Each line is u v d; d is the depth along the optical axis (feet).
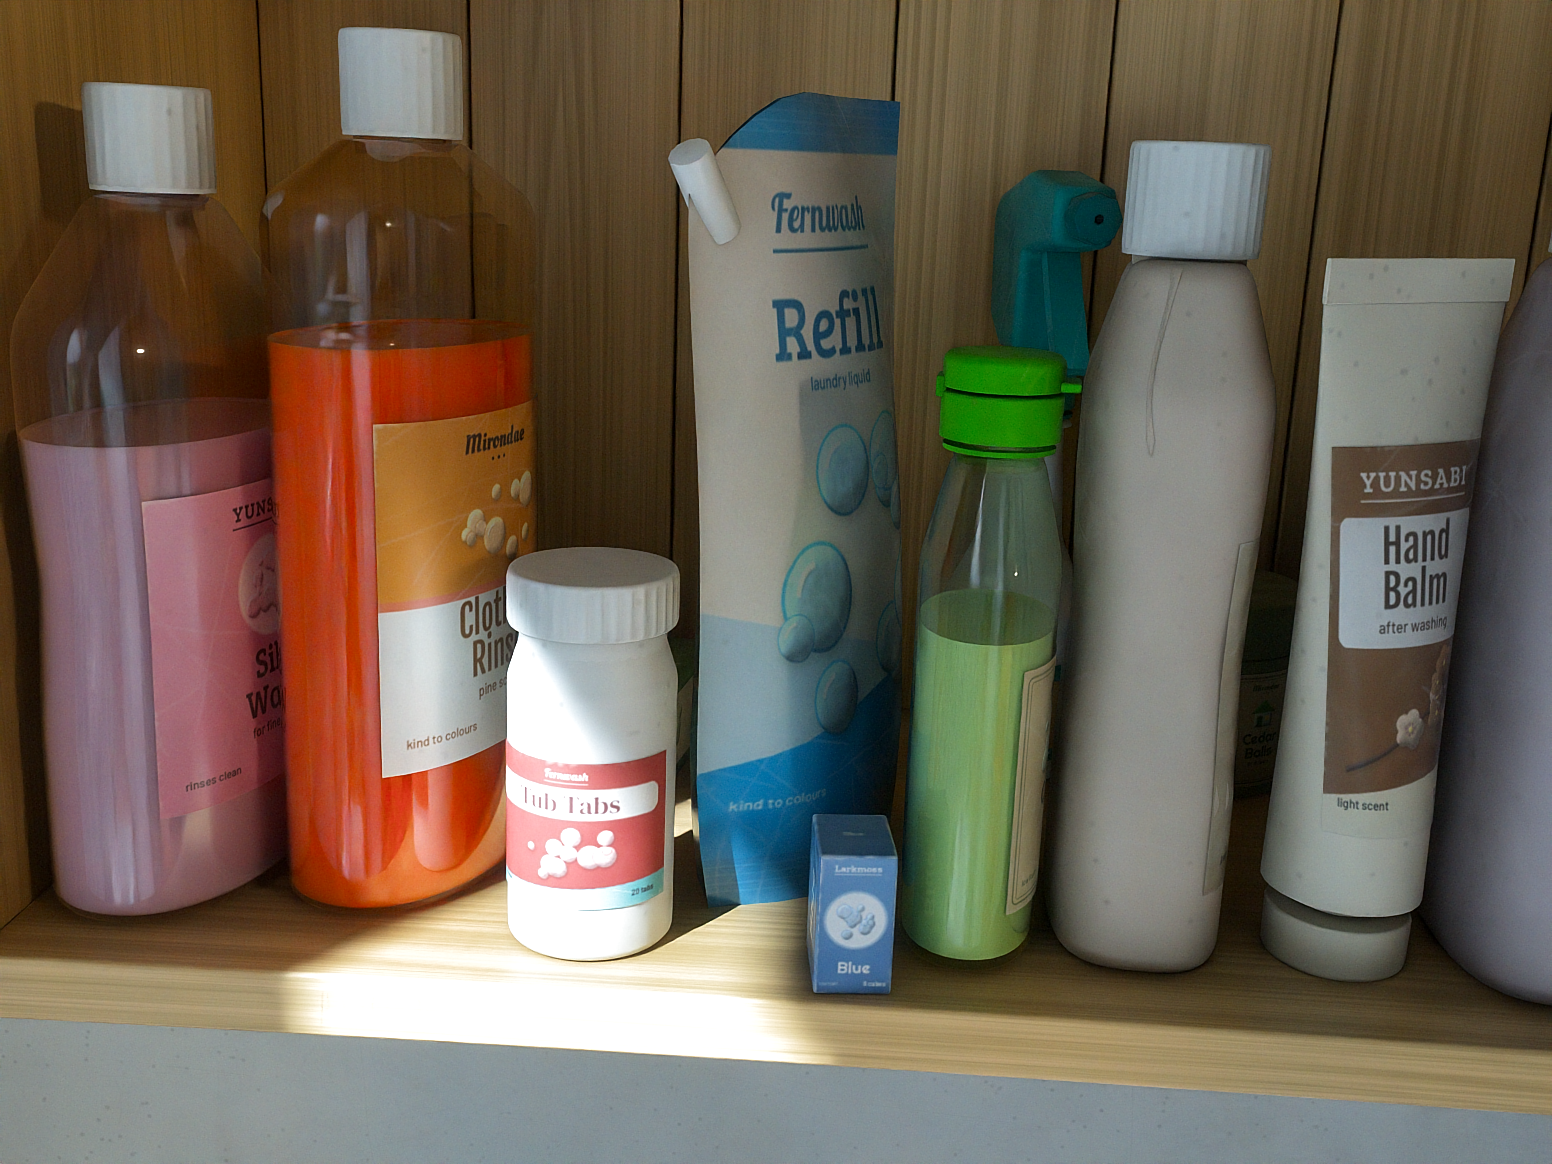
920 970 1.546
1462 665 1.592
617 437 2.201
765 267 1.547
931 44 2.053
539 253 2.145
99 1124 2.554
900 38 2.054
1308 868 1.541
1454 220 2.073
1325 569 1.469
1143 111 2.060
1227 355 1.415
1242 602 1.474
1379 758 1.497
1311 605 1.484
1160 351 1.423
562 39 2.076
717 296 1.510
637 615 1.461
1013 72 2.056
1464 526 1.519
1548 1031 1.486
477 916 1.620
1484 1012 1.514
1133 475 1.435
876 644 1.730
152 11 1.796
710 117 2.090
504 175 2.122
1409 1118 2.429
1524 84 2.028
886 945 1.484
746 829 1.631
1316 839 1.531
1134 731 1.492
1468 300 1.483
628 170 2.112
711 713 1.580
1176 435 1.414
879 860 1.462
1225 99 2.051
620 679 1.472
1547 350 1.488
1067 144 2.074
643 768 1.500
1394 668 1.485
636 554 1.564
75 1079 2.536
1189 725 1.485
